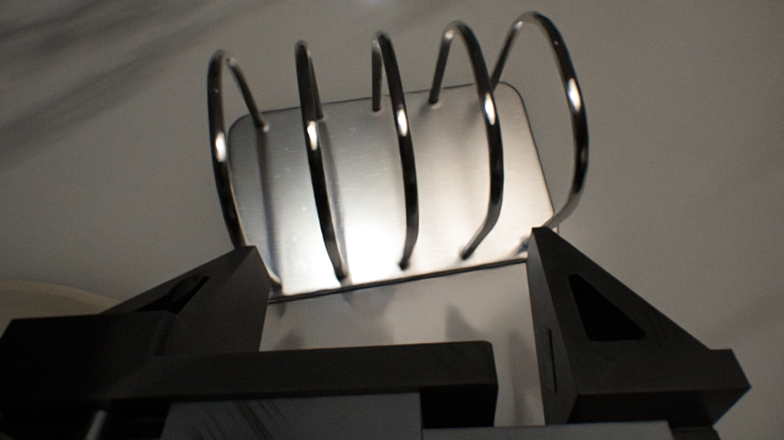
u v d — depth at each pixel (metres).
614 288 0.112
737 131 0.229
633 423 0.075
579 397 0.097
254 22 0.240
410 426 0.073
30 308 0.185
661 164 0.223
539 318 0.126
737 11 0.250
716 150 0.226
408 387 0.075
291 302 0.199
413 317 0.199
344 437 0.073
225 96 0.228
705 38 0.245
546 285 0.116
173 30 0.238
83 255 0.203
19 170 0.214
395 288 0.202
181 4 0.243
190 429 0.076
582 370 0.099
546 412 0.125
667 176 0.221
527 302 0.202
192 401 0.079
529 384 0.192
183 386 0.078
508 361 0.195
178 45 0.235
